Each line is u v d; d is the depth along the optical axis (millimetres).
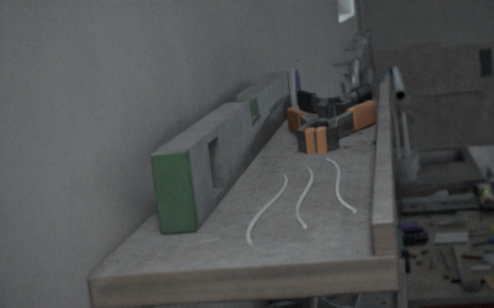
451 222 4389
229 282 487
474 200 4872
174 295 493
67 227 481
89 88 535
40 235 444
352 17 4647
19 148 429
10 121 421
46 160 460
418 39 6747
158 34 706
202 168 603
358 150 807
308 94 1113
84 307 495
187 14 814
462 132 6805
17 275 414
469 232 4273
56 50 487
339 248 496
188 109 786
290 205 616
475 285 3423
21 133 432
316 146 819
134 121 621
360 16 5335
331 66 2698
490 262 3729
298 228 551
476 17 6659
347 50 3517
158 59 699
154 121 672
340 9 4927
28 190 435
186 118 775
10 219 412
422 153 6116
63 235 474
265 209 606
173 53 749
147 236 574
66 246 477
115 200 565
